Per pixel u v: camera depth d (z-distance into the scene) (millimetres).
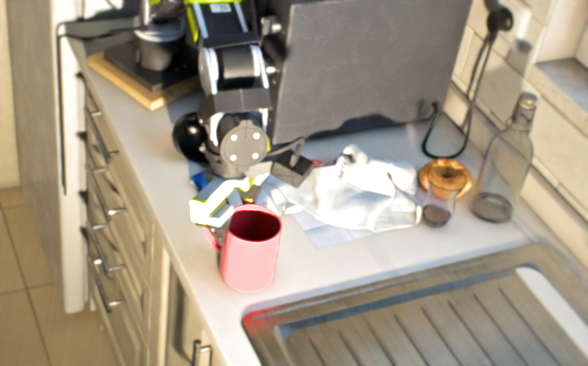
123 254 1904
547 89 1505
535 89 1536
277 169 1213
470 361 1289
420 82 1628
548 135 1523
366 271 1396
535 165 1568
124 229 1845
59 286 2374
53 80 1932
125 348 2052
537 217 1543
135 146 1559
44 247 2501
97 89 1671
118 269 1966
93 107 1909
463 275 1411
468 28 1673
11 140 2675
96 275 1998
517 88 1575
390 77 1591
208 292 1324
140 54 1715
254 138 1159
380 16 1495
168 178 1506
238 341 1262
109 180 1902
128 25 1851
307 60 1491
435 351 1296
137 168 1516
